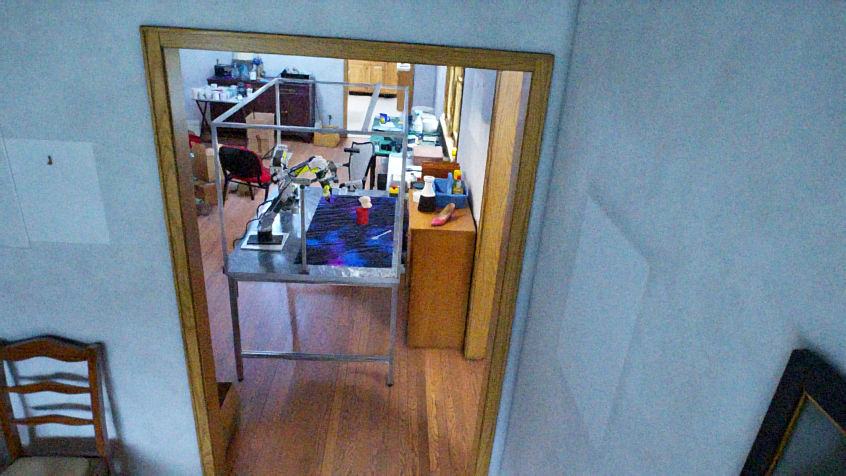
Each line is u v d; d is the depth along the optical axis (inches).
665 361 41.80
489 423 93.89
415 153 206.60
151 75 67.43
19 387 82.73
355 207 158.69
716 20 36.91
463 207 149.71
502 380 89.83
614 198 53.20
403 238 207.79
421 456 115.61
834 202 26.19
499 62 68.79
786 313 29.11
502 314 84.64
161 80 67.74
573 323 63.43
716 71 36.69
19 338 83.04
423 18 66.67
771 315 30.27
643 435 44.74
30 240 76.38
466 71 179.40
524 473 81.84
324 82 158.06
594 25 60.81
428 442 119.36
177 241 76.97
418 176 194.75
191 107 334.18
